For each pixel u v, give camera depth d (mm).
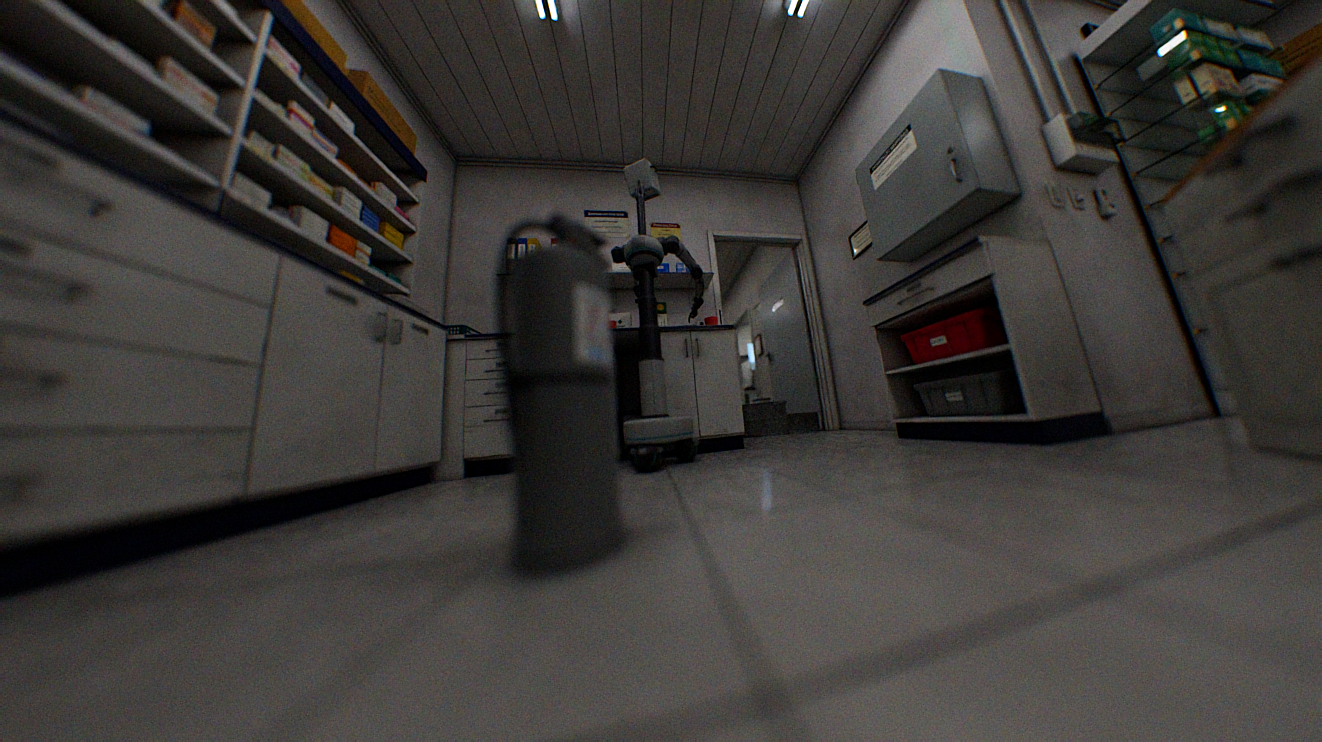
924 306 1397
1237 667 186
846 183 2351
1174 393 1161
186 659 284
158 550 615
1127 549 336
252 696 236
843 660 235
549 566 427
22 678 266
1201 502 430
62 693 246
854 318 2393
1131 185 1386
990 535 414
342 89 1233
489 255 2357
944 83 1296
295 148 1127
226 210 931
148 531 603
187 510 645
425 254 2037
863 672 222
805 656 243
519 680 242
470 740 193
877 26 1813
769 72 2041
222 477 697
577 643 282
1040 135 1307
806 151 2734
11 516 441
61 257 499
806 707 199
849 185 2319
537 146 2432
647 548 500
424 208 2041
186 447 641
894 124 1567
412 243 1664
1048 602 269
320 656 281
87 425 517
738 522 587
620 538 522
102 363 537
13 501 444
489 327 2260
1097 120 1437
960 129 1254
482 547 554
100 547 543
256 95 941
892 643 246
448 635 304
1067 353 1083
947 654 228
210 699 234
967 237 1496
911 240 1576
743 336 7874
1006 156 1281
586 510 467
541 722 203
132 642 316
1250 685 174
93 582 491
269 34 1073
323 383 958
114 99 749
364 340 1121
